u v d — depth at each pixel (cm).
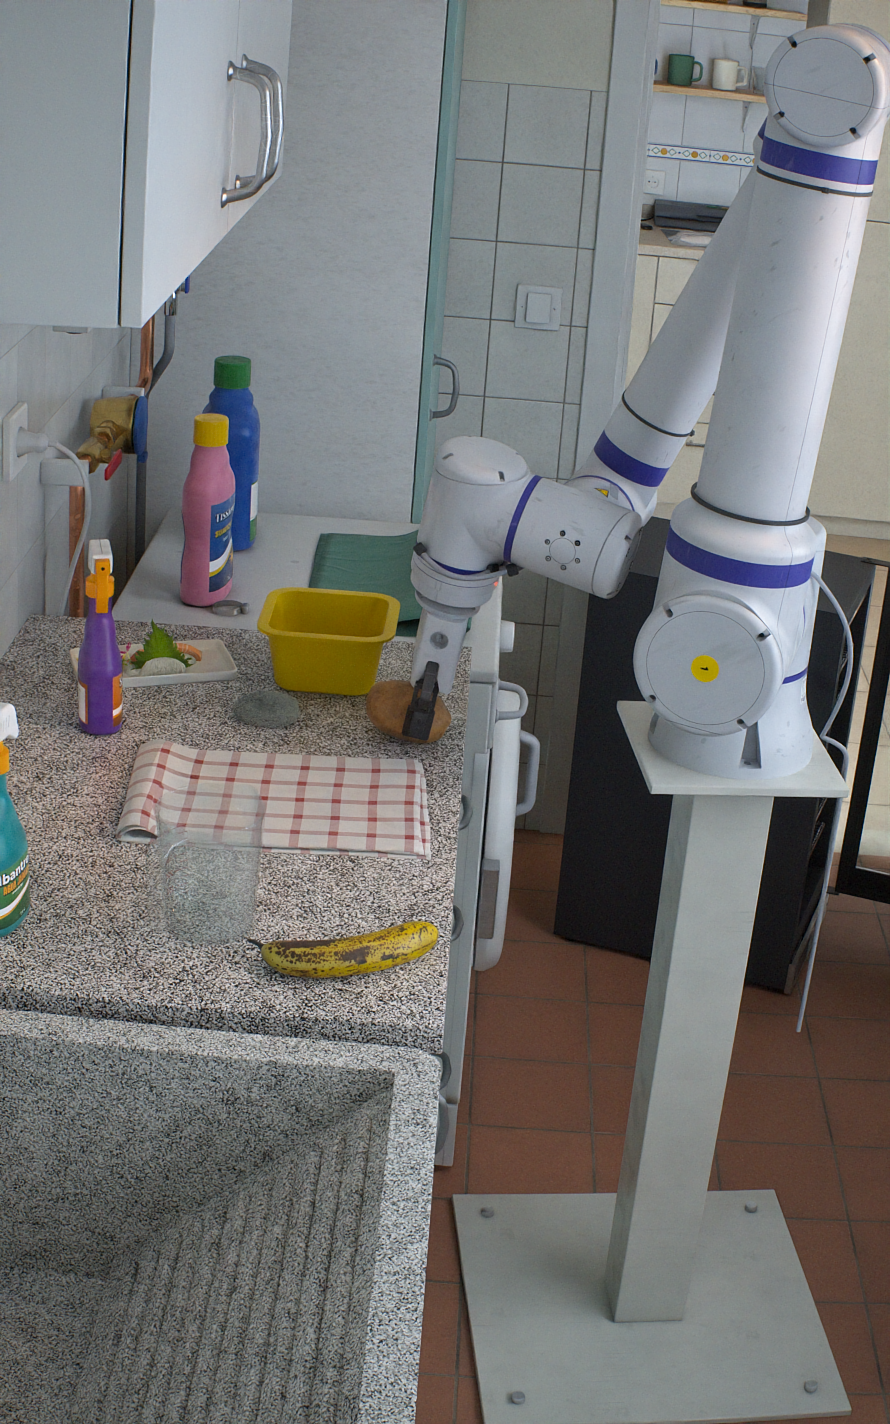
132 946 179.5
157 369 299.0
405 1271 141.4
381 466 316.5
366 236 300.6
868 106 172.1
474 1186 291.1
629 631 333.0
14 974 173.1
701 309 202.2
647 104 344.6
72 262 144.6
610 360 360.0
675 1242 256.4
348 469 316.9
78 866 192.7
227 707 231.2
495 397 364.9
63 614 255.0
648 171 596.6
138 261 144.7
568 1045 329.3
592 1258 274.9
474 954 296.2
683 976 237.9
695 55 581.6
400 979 178.0
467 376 363.1
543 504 203.4
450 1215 284.1
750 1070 325.5
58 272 145.0
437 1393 247.9
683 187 599.8
